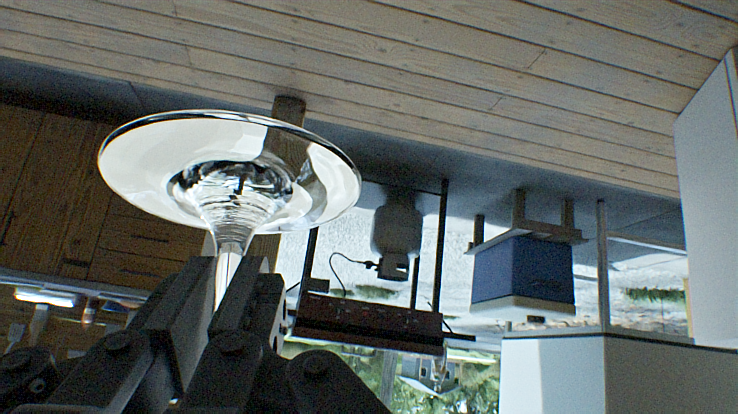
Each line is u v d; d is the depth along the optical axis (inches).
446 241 147.02
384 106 73.62
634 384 86.35
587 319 271.28
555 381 100.77
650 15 48.43
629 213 104.01
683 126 62.65
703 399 88.47
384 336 103.39
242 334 3.79
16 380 3.23
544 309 91.28
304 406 3.12
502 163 87.90
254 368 3.42
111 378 3.28
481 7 50.84
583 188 94.11
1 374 3.28
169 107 82.85
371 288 256.53
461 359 1728.59
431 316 86.38
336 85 69.56
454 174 95.76
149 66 70.60
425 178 99.76
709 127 55.06
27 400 3.27
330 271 227.40
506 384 121.78
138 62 69.87
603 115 67.90
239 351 3.56
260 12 56.07
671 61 54.78
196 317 4.54
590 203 101.33
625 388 85.73
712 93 54.52
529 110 69.35
